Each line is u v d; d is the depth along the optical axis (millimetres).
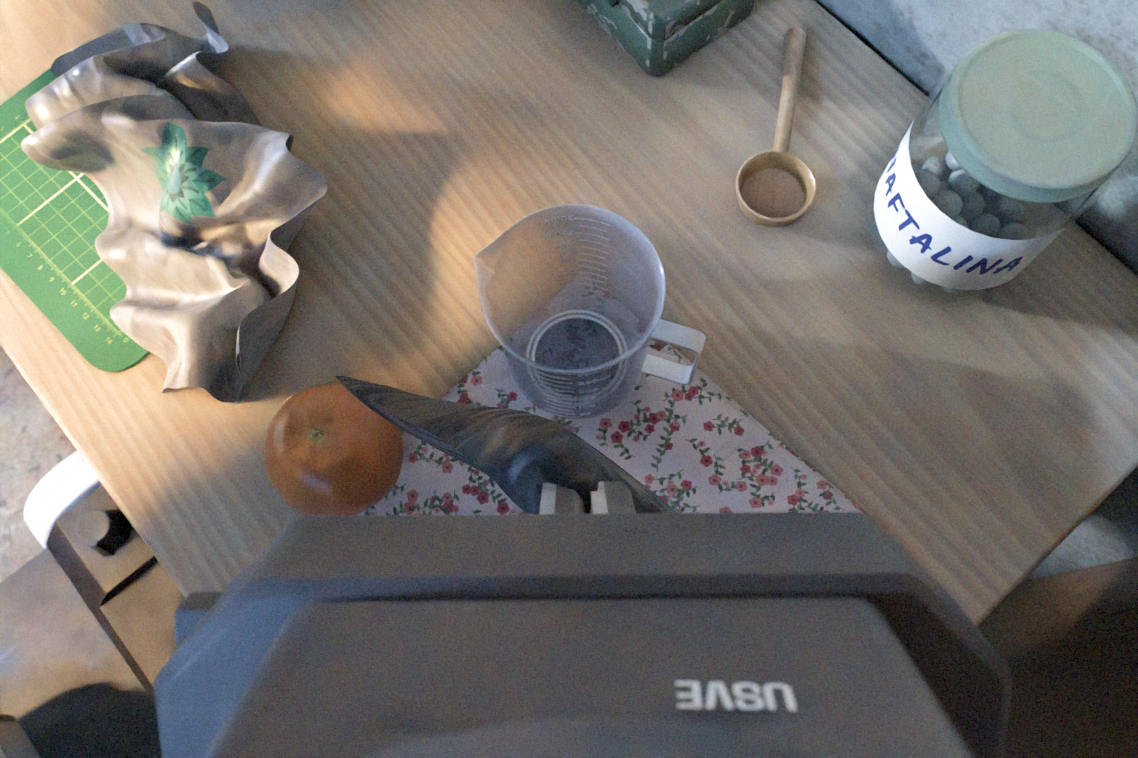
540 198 521
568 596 128
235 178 482
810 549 138
